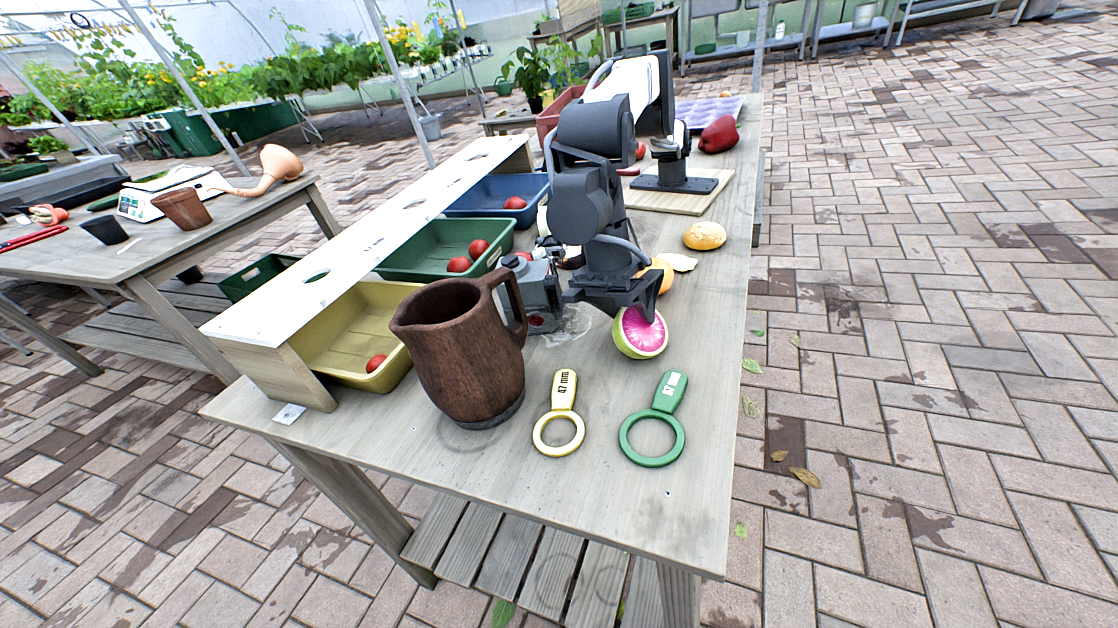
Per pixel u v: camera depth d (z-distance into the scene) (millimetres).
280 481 1564
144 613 1287
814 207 2370
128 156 8221
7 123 8963
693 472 444
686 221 865
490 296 481
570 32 5092
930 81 3563
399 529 1020
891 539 1064
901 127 2974
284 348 545
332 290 597
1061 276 1639
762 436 1342
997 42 3985
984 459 1174
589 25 5614
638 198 967
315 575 1266
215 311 2188
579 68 5594
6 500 1766
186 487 1629
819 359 1536
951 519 1078
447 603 1137
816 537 1096
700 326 614
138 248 1448
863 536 1079
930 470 1174
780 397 1442
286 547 1354
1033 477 1123
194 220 1491
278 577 1284
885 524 1091
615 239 464
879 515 1109
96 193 2154
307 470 786
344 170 4979
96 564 1451
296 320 551
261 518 1457
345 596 1203
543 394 568
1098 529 1023
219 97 6542
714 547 385
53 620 1334
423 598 1158
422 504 1379
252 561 1342
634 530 409
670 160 927
